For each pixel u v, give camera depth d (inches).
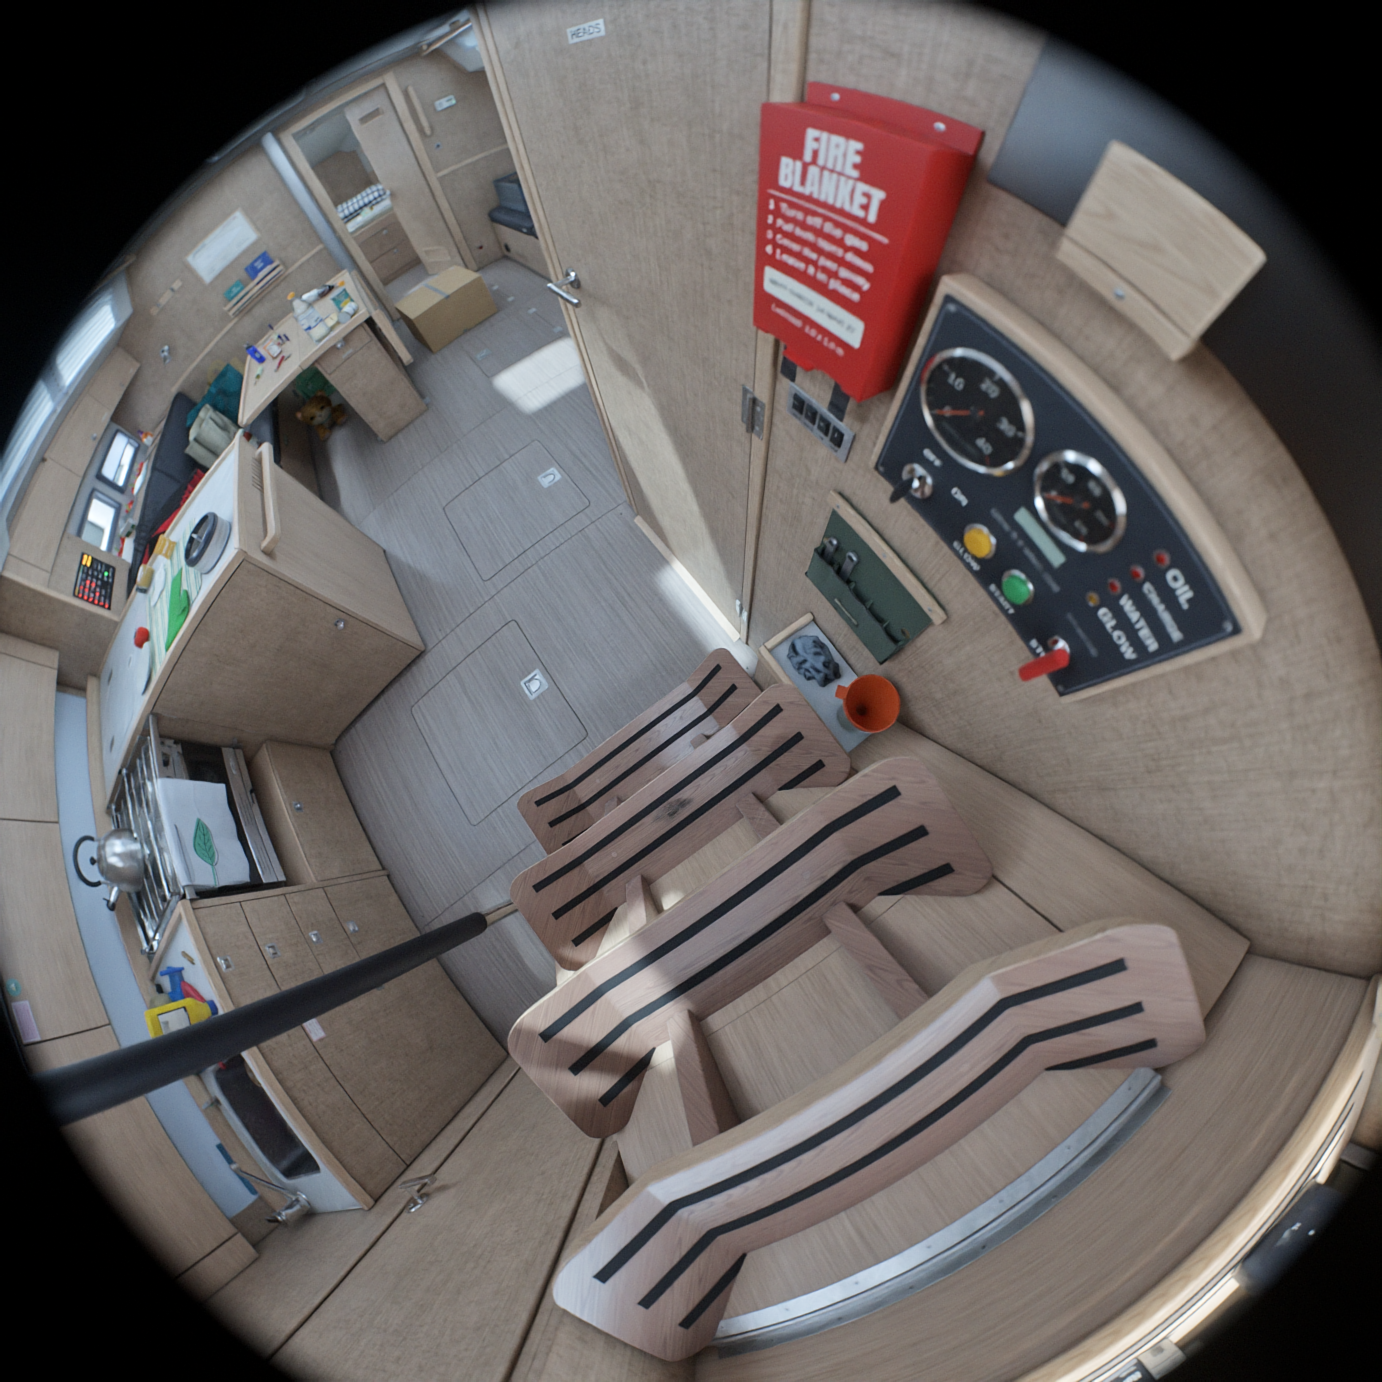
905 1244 9.55
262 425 48.88
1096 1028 10.94
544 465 63.91
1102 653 11.39
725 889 23.97
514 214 55.98
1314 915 6.22
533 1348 5.04
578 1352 5.45
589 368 34.66
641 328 22.62
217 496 26.46
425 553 62.42
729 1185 12.11
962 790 25.84
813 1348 6.61
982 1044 12.76
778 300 11.59
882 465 15.01
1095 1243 5.34
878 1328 6.62
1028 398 8.07
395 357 62.89
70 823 15.74
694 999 23.22
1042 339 6.76
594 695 59.21
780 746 33.78
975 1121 12.30
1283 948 7.83
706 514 39.04
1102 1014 10.67
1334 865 5.31
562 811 43.95
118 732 23.39
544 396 66.08
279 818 42.93
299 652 40.06
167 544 24.50
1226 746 9.14
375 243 59.98
